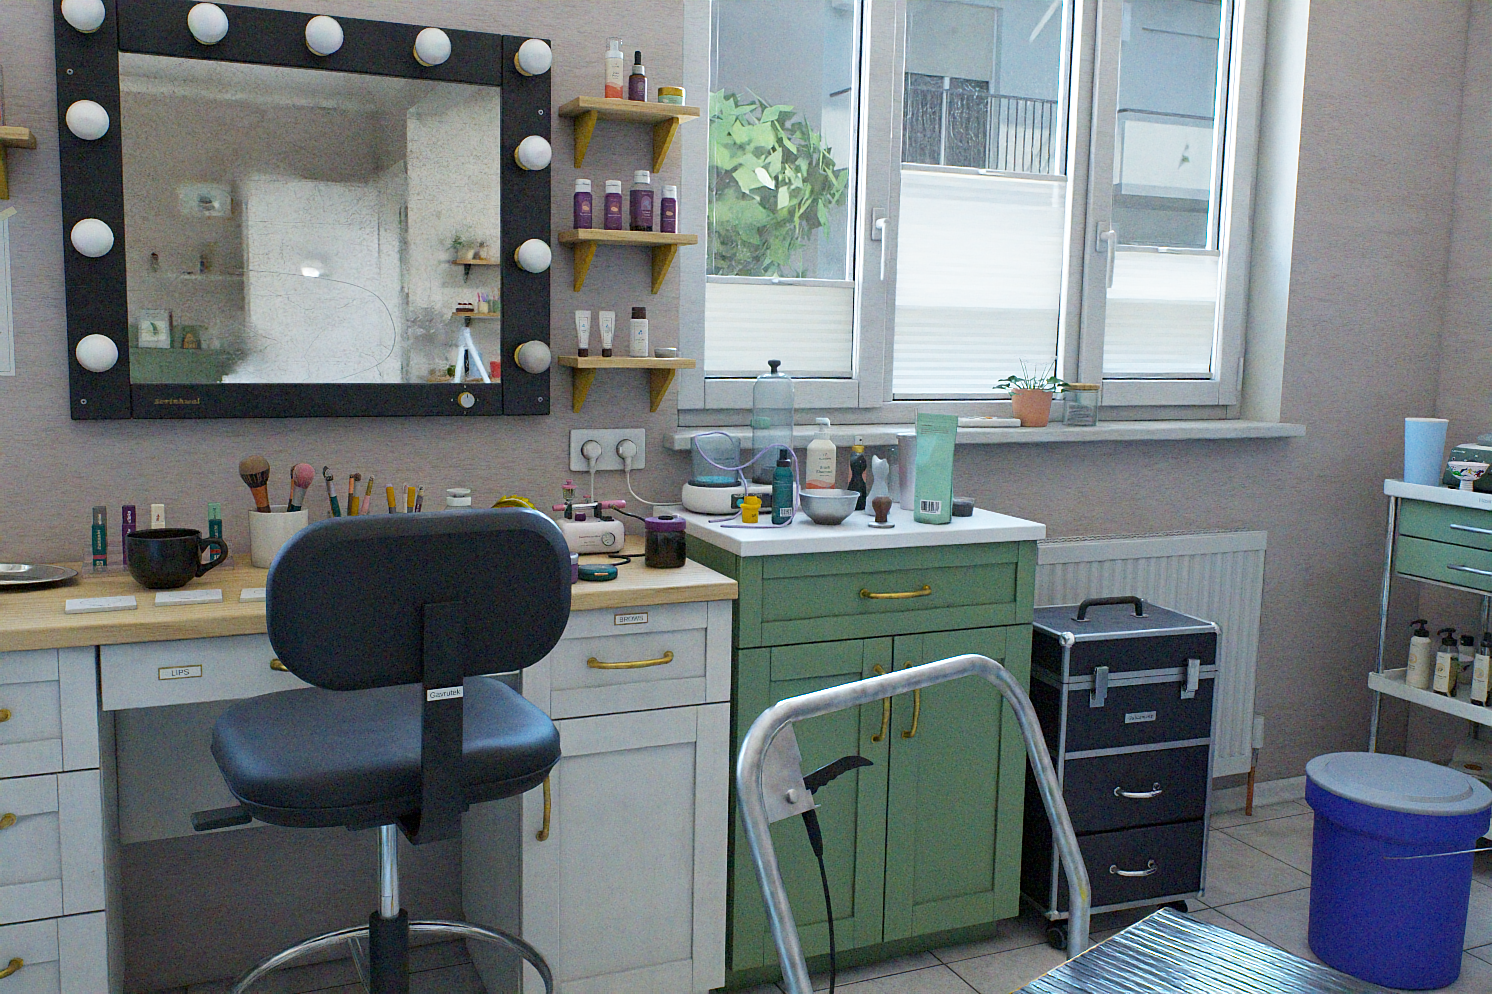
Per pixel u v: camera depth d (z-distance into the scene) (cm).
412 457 237.1
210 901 232.2
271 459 227.3
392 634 141.3
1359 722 345.6
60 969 178.6
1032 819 255.3
